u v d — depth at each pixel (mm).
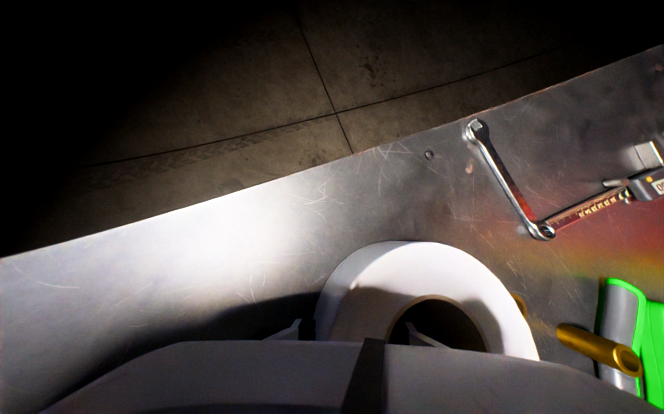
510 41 1696
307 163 1130
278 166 1088
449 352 92
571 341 216
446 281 145
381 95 1331
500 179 241
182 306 150
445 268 147
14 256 138
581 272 247
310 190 187
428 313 195
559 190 263
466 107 1493
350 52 1325
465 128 245
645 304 232
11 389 131
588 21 1907
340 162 199
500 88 1600
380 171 208
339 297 131
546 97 285
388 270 136
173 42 1065
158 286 149
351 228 190
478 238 224
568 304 235
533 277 231
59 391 134
